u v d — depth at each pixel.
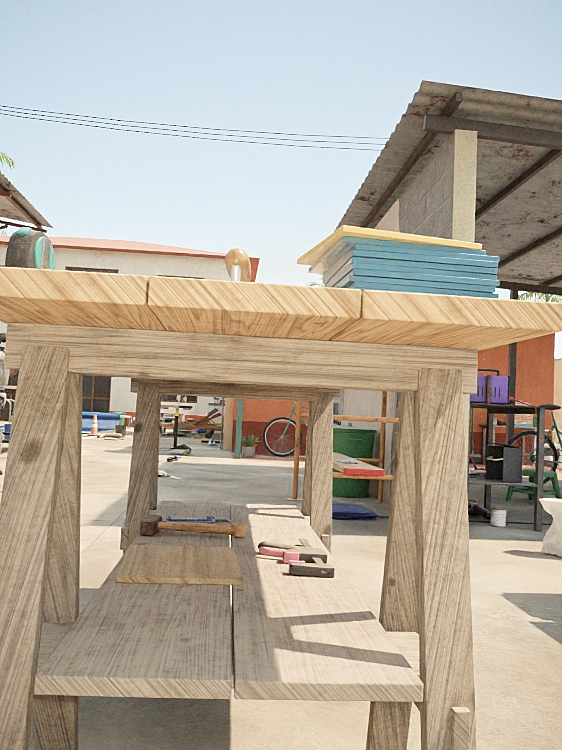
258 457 10.123
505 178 5.352
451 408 0.985
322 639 0.988
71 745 1.126
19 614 0.857
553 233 6.575
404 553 1.109
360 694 0.832
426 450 0.965
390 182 5.726
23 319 0.920
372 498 5.680
